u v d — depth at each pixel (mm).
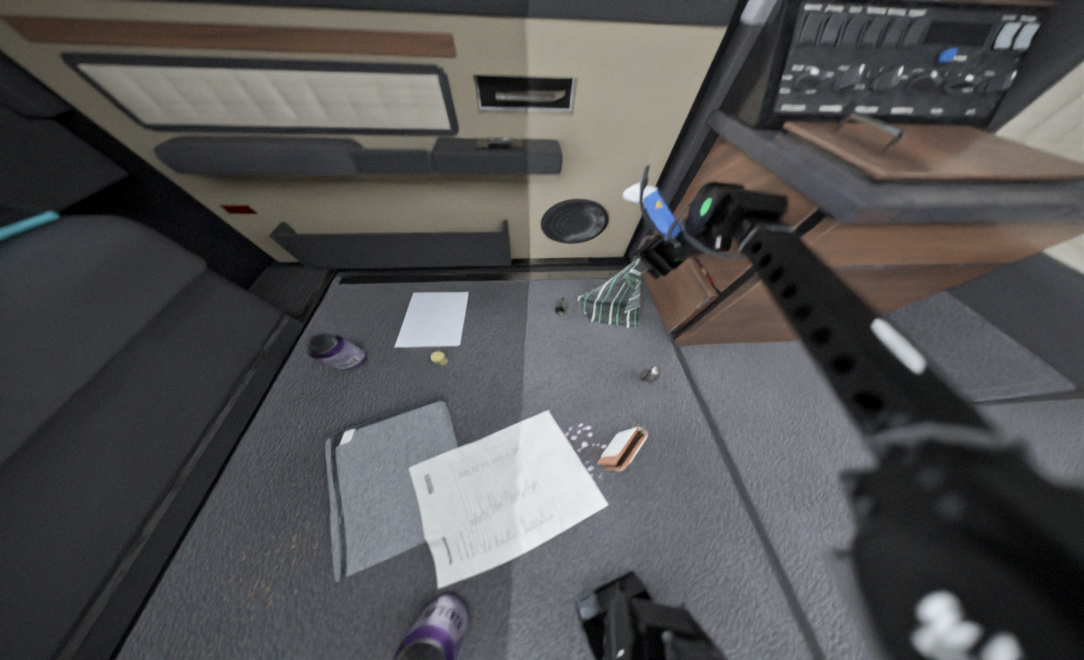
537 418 583
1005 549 87
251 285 810
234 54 413
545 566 438
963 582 86
